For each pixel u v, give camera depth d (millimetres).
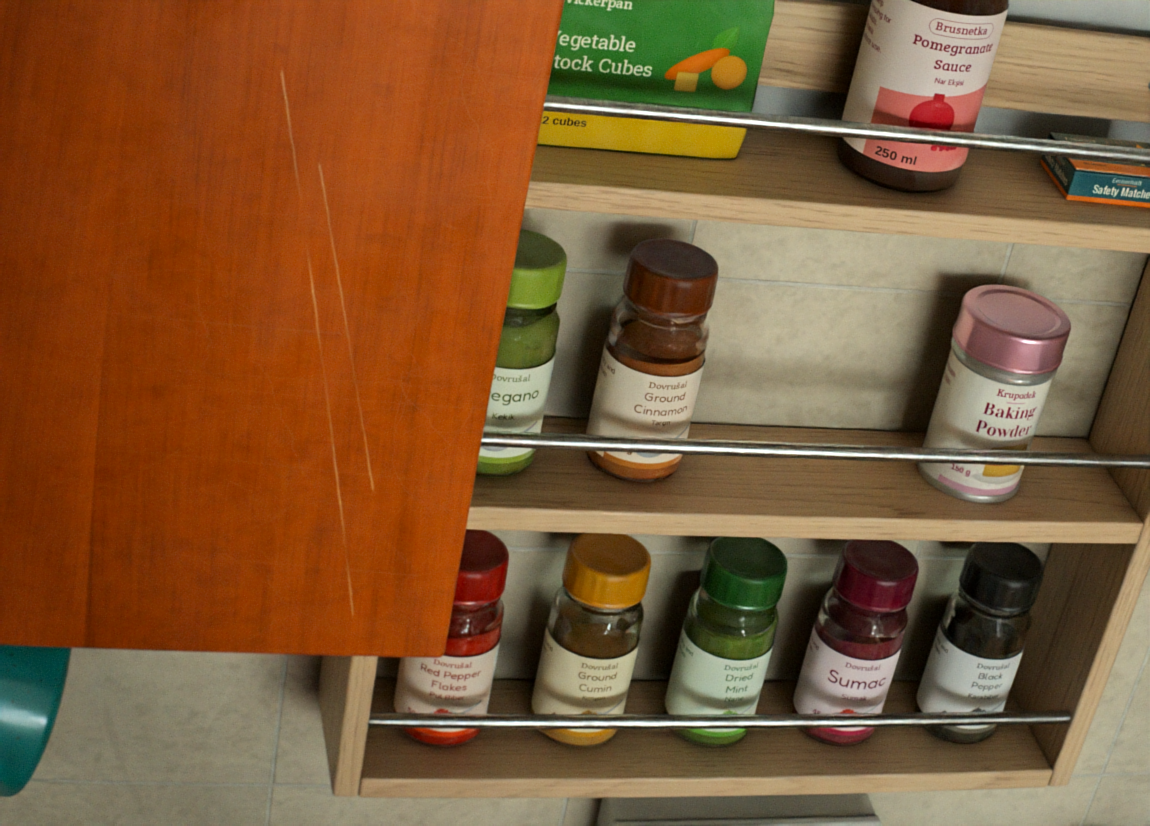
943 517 992
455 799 1092
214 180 553
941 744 1092
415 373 598
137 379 574
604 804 1112
